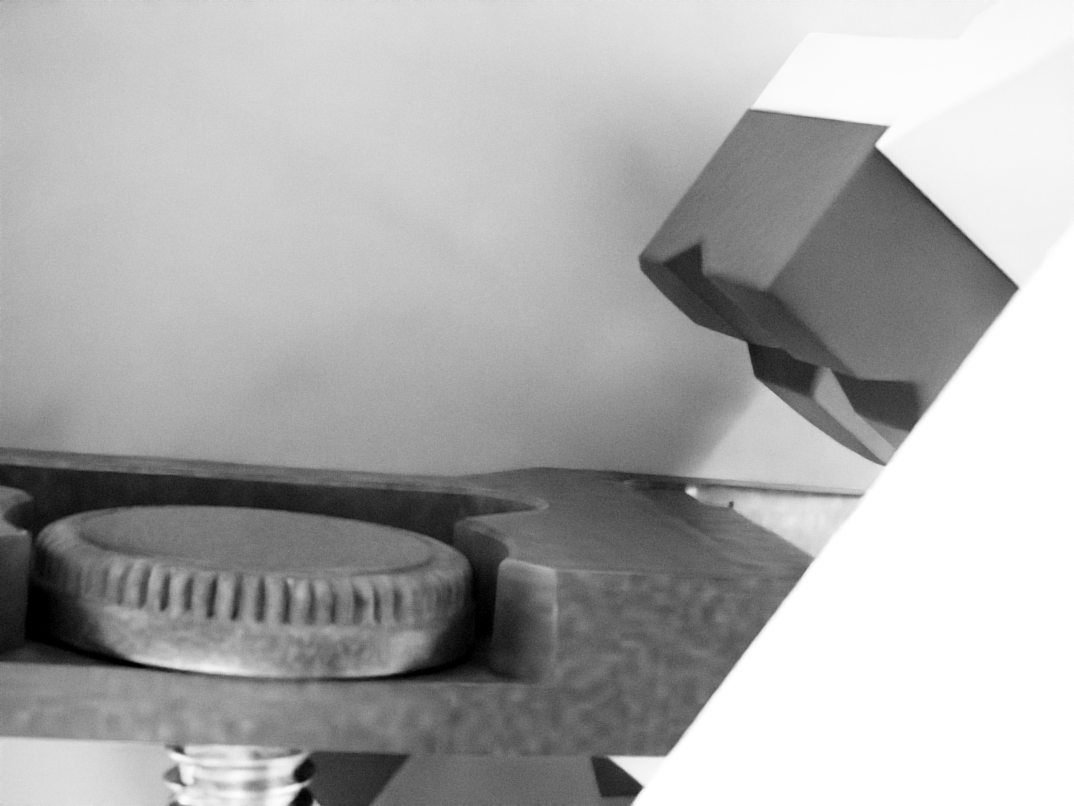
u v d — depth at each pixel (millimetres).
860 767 60
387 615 90
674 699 94
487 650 97
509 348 123
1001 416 65
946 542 63
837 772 60
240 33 116
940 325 106
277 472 112
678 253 111
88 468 109
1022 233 103
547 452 124
